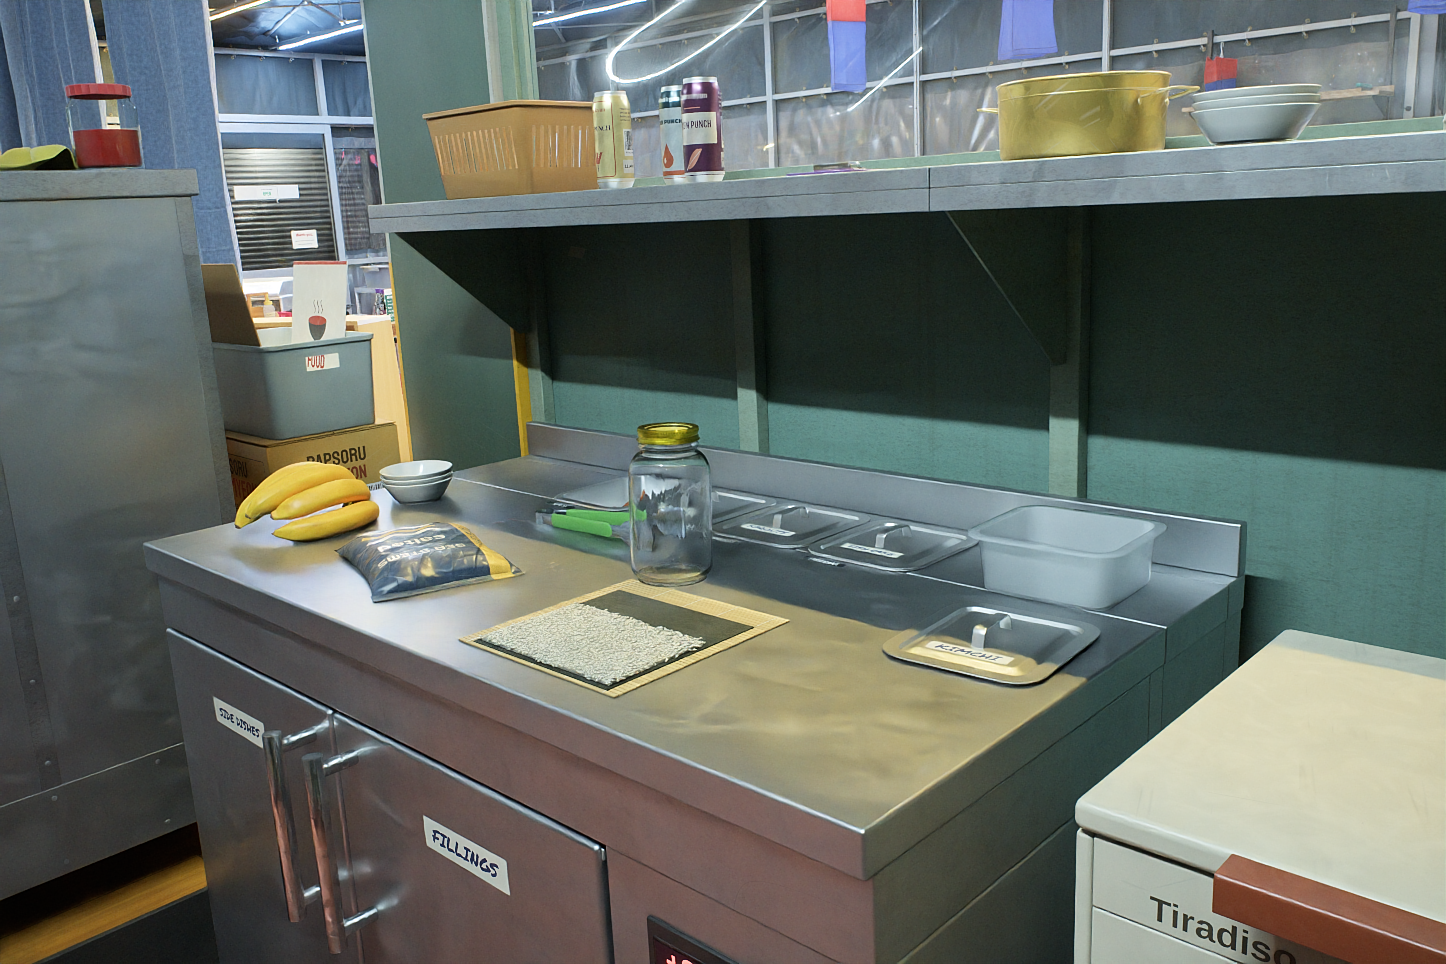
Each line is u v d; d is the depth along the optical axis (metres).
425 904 1.293
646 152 9.072
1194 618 1.197
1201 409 1.381
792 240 1.753
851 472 1.620
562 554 1.493
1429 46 5.417
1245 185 0.993
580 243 2.084
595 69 9.254
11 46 3.459
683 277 1.925
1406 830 0.662
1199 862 0.664
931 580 1.321
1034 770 0.982
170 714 1.856
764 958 0.925
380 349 4.903
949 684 1.038
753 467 1.747
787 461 1.698
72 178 1.659
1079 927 0.733
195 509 1.846
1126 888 0.704
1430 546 1.242
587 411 2.161
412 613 1.297
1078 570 1.330
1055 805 1.018
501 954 1.198
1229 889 0.627
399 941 1.355
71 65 3.156
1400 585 1.270
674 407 1.999
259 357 2.252
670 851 0.975
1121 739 1.104
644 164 9.096
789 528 1.540
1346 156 0.937
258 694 1.498
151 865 1.974
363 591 1.383
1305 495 1.319
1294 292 1.286
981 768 0.911
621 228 2.004
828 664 1.096
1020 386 1.539
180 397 1.809
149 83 2.911
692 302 1.921
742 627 1.192
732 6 8.210
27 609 1.686
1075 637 1.128
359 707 1.314
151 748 1.840
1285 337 1.301
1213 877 0.665
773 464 1.718
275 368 2.259
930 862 0.876
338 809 1.400
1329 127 1.217
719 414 1.929
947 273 1.581
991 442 1.585
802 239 1.740
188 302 1.801
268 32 8.732
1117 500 1.476
